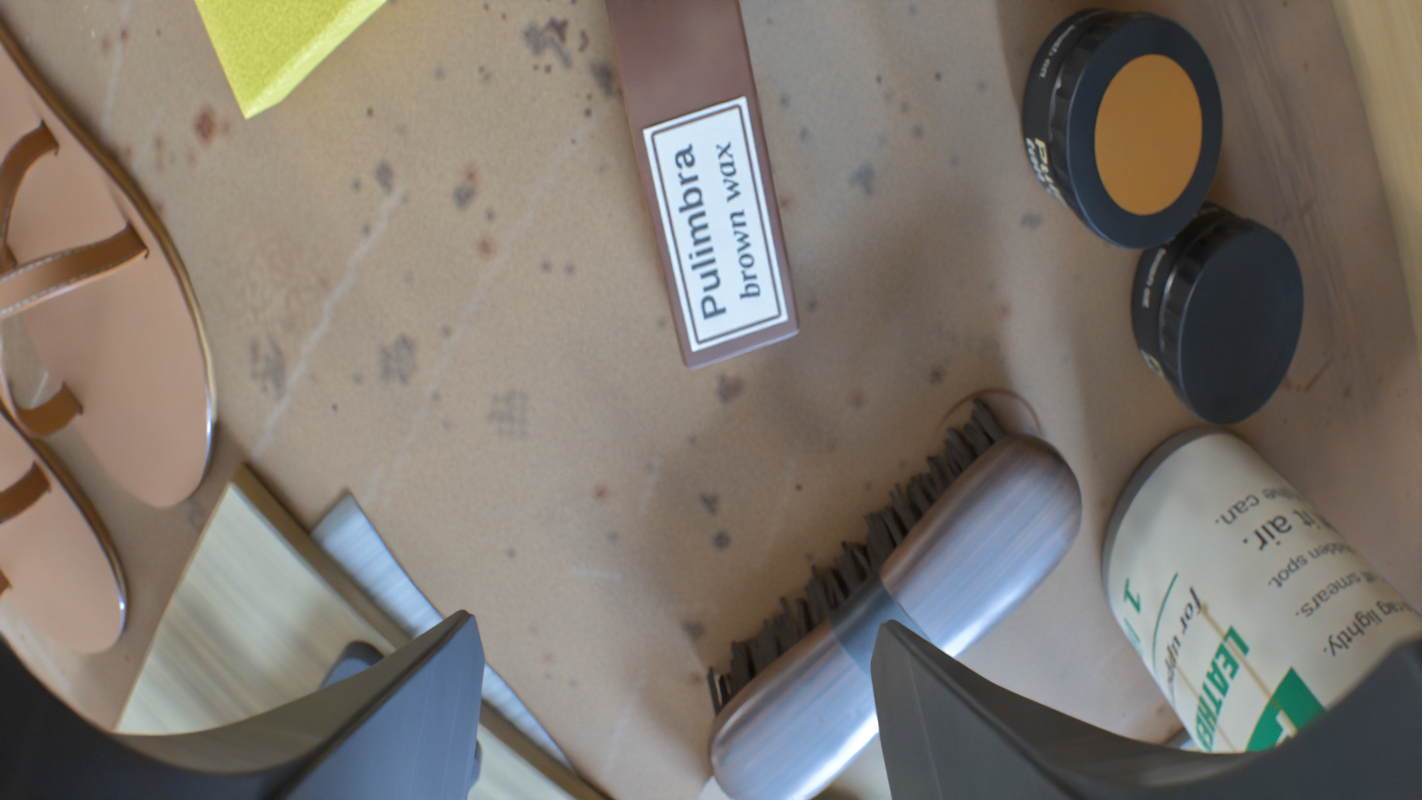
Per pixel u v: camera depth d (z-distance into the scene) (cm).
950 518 29.7
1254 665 25.6
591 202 28.6
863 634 30.1
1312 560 26.6
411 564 30.7
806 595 33.6
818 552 33.7
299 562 28.3
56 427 23.6
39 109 22.2
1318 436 37.8
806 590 33.8
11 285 19.1
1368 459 39.2
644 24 25.0
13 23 21.7
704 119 26.1
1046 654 37.6
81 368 25.1
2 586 25.7
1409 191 32.6
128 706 28.3
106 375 25.4
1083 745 8.5
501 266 28.6
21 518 25.7
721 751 30.6
